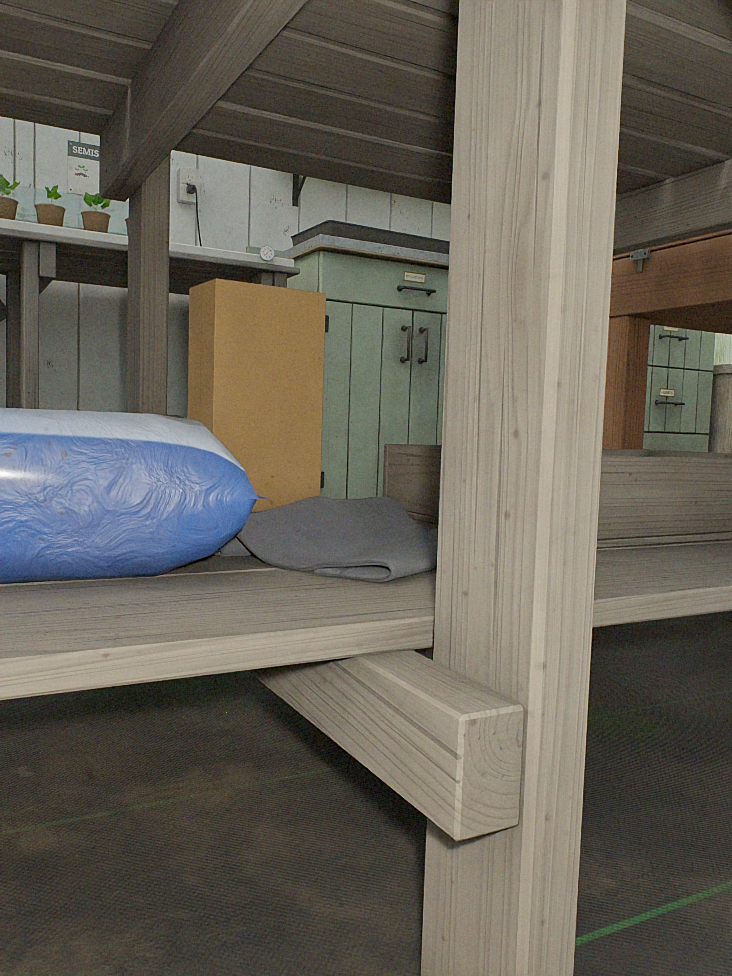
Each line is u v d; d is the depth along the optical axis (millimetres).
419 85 933
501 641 395
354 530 699
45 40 852
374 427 2546
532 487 373
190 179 2784
